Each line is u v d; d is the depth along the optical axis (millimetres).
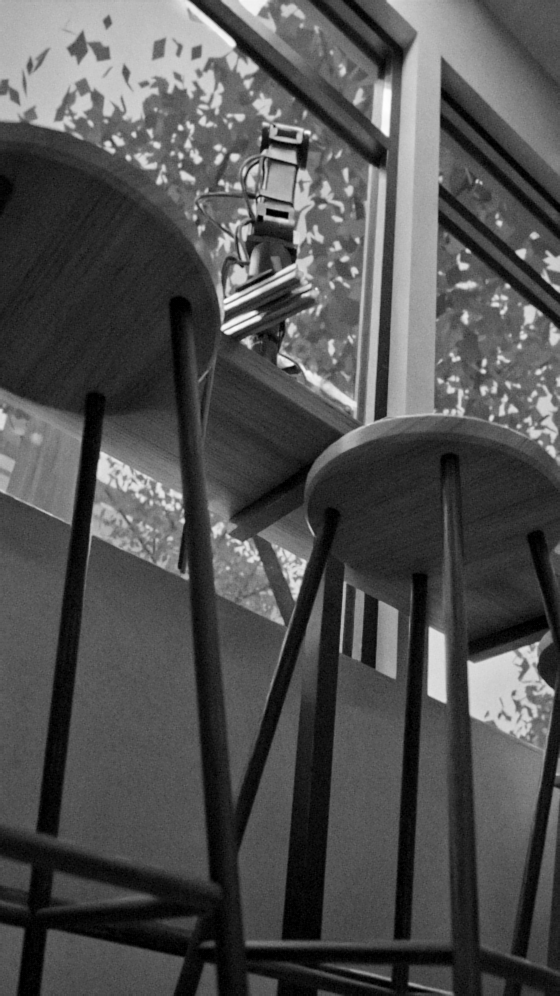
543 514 1029
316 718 1251
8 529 1392
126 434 1481
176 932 1038
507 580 1731
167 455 1518
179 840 1430
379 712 1788
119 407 960
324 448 1444
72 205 736
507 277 2837
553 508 1016
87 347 884
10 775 1289
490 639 1929
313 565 1042
